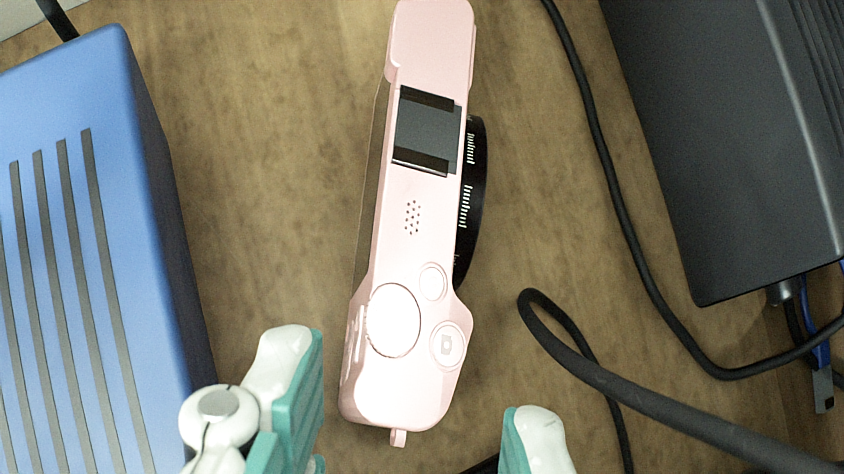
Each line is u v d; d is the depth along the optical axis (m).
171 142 0.246
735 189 0.236
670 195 0.280
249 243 0.246
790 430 0.290
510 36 0.289
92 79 0.155
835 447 0.297
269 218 0.250
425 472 0.246
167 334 0.150
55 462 0.137
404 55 0.195
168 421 0.146
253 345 0.240
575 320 0.272
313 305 0.248
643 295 0.282
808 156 0.193
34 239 0.145
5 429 0.135
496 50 0.286
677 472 0.271
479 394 0.256
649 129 0.284
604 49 0.301
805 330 0.304
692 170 0.260
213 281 0.240
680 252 0.283
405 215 0.186
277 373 0.112
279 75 0.261
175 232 0.196
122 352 0.146
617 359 0.273
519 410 0.130
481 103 0.279
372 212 0.207
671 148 0.271
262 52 0.261
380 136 0.217
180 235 0.210
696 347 0.277
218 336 0.237
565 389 0.265
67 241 0.147
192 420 0.098
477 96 0.279
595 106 0.293
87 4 0.247
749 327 0.294
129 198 0.153
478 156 0.211
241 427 0.098
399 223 0.185
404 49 0.195
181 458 0.145
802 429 0.293
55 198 0.148
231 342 0.238
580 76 0.289
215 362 0.235
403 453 0.245
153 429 0.145
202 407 0.100
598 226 0.282
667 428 0.273
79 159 0.151
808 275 0.311
